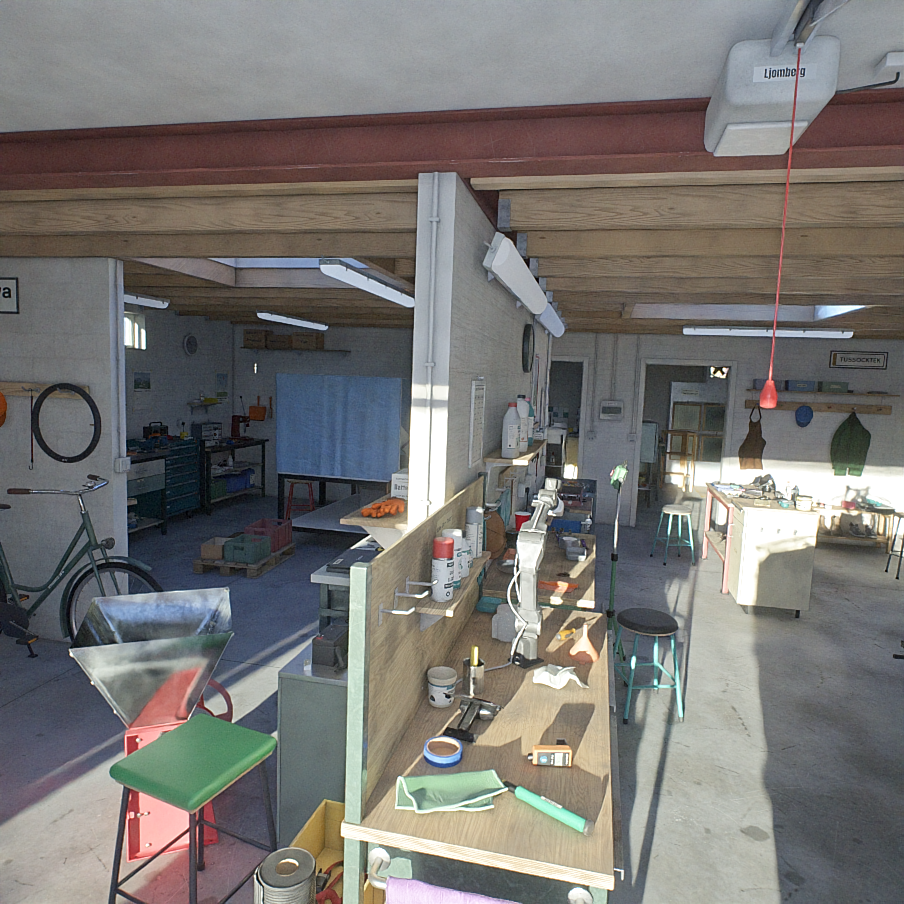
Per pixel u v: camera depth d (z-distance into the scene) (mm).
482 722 1719
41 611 4122
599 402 8029
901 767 3079
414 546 1624
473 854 1256
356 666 1275
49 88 1830
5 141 2257
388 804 1376
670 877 2332
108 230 3032
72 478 3974
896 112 1688
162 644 2238
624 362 7919
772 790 2863
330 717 2243
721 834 2567
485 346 2632
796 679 3975
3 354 3995
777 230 2975
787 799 2804
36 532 4071
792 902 2240
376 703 1398
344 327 8649
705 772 2977
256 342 8680
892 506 7436
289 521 6165
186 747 1991
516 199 2618
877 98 1668
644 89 1692
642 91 1704
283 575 5606
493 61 1574
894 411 7337
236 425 8715
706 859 2428
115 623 2625
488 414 2806
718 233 3030
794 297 4647
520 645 2058
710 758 3091
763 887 2302
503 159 1849
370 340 8589
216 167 2111
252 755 1973
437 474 2065
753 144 1548
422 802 1369
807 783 2924
